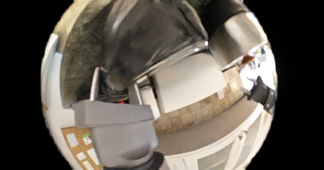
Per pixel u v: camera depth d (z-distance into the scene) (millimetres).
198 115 538
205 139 290
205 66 203
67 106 199
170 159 238
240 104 342
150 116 96
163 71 224
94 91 60
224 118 363
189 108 565
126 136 56
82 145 328
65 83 76
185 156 223
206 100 531
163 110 208
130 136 59
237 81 439
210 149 193
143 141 66
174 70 218
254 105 166
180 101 201
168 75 219
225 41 56
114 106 63
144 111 93
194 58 213
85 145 376
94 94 59
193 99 195
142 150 55
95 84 66
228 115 358
